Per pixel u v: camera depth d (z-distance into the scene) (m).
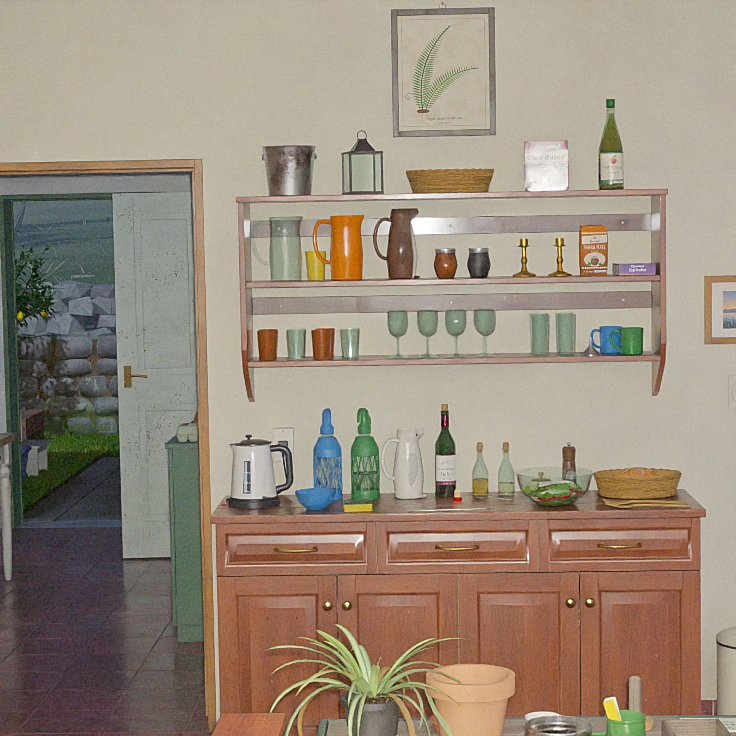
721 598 6.312
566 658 5.884
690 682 5.879
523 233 6.230
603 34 6.169
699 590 5.854
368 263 6.254
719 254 6.217
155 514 9.839
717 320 6.227
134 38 6.215
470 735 3.350
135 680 7.165
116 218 9.704
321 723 3.649
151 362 9.773
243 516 5.861
